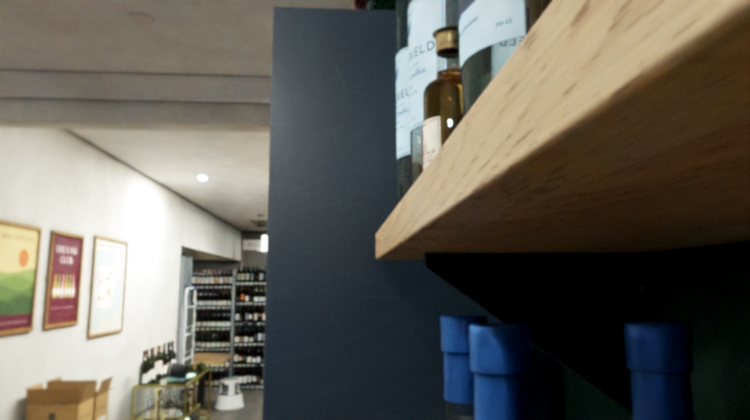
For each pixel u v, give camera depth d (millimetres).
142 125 2926
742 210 203
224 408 8242
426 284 625
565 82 98
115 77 2810
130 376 5022
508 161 131
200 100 2901
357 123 646
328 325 610
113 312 4605
